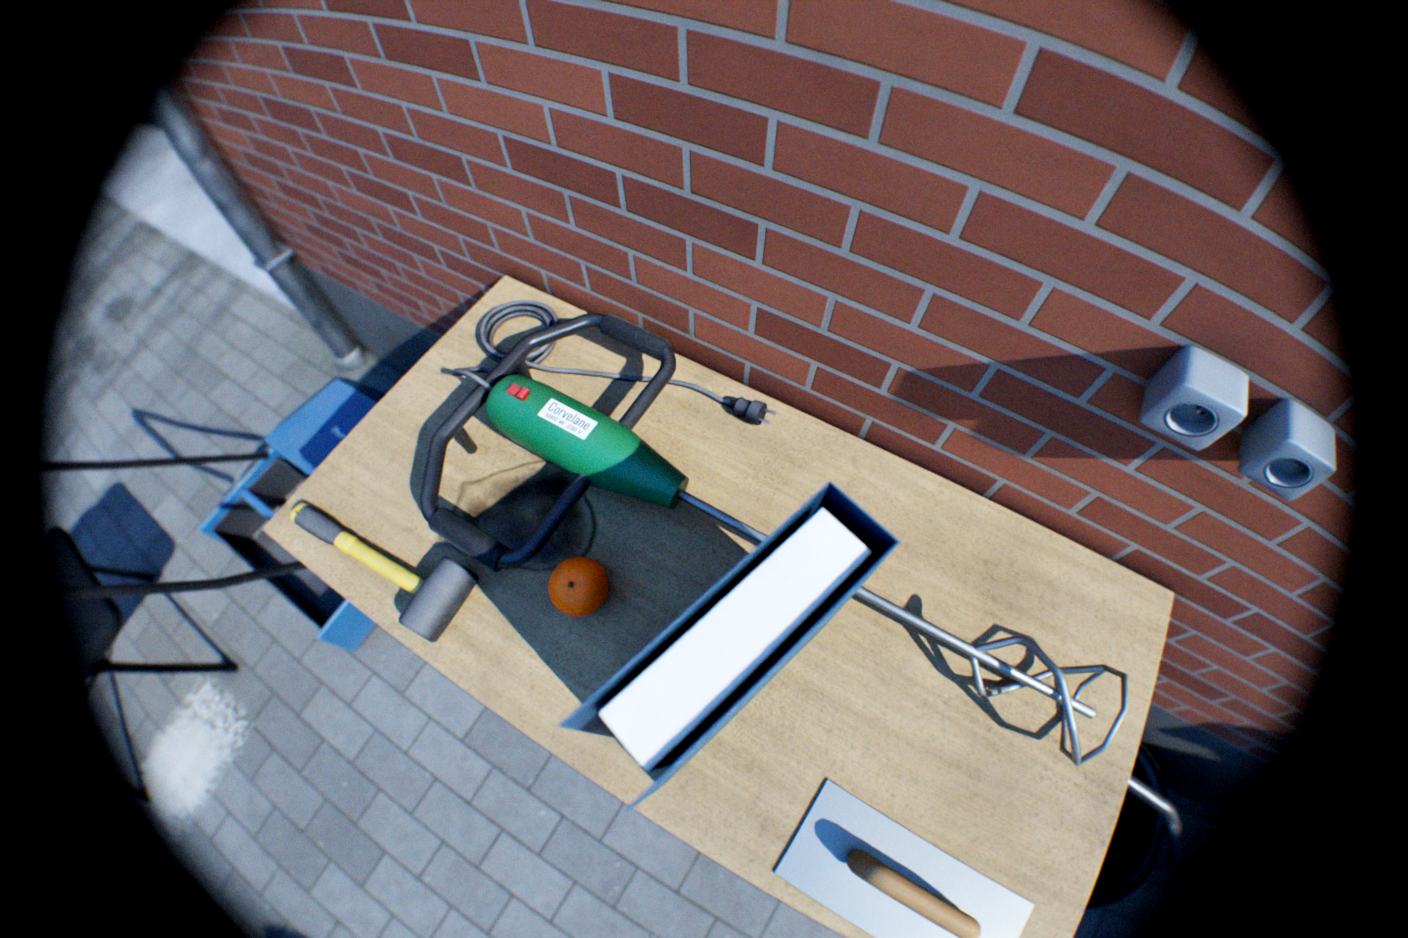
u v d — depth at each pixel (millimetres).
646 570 770
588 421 741
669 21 499
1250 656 754
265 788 1364
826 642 723
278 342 2090
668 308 868
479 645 725
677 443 863
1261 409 476
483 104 712
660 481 724
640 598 752
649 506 814
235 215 1399
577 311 990
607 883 1284
